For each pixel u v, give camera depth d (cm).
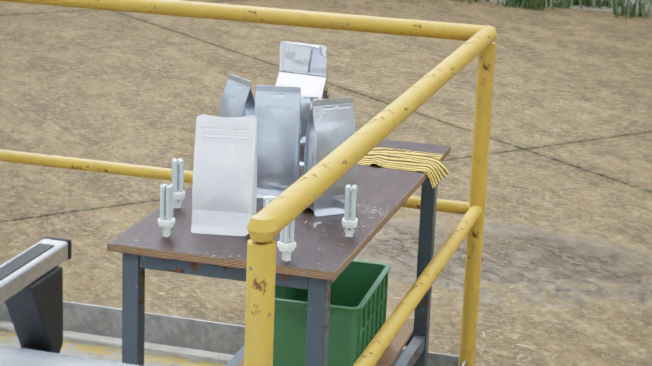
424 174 408.5
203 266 339.7
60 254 218.3
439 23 446.4
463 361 468.2
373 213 371.8
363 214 370.6
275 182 380.5
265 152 378.1
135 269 344.2
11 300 212.3
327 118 365.1
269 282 255.2
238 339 489.9
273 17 458.5
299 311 405.9
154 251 338.9
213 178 348.8
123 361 350.7
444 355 471.6
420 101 352.7
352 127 368.3
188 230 353.1
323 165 285.8
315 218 366.0
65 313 505.2
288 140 377.2
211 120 349.0
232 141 348.8
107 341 503.5
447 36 445.7
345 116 367.5
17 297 211.5
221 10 462.7
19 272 207.0
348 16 453.2
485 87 445.8
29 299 211.1
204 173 349.0
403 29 448.4
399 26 448.6
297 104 376.9
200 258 336.2
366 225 362.0
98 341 503.2
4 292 202.8
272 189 381.0
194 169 349.4
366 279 439.1
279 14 458.0
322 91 407.2
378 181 400.0
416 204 460.7
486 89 446.0
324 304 333.4
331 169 286.2
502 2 1640.8
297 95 377.1
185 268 341.1
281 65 412.3
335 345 405.8
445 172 419.6
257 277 254.5
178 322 494.4
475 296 462.7
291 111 376.9
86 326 504.1
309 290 333.6
